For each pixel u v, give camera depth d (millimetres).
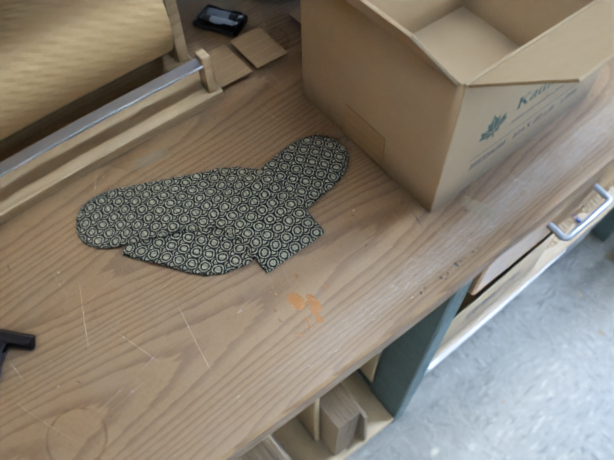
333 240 661
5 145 716
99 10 639
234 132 744
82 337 599
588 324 1554
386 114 636
